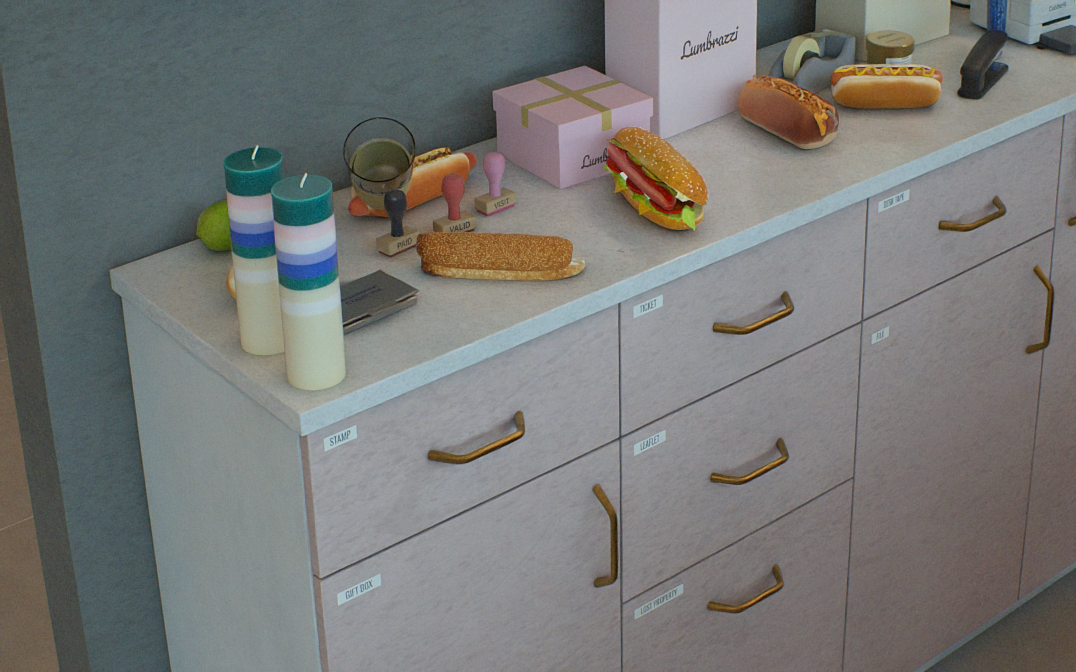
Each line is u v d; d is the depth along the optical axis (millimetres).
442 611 2151
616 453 2264
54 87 2120
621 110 2415
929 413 2682
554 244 2155
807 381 2469
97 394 2285
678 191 2228
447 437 2073
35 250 2168
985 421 2789
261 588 2147
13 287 2233
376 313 2072
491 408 2104
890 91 2588
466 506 2125
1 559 3363
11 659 3098
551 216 2327
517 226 2303
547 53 2598
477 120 2553
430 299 2134
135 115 2203
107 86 2166
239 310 2020
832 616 2678
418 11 2430
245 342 2030
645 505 2329
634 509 2318
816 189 2379
